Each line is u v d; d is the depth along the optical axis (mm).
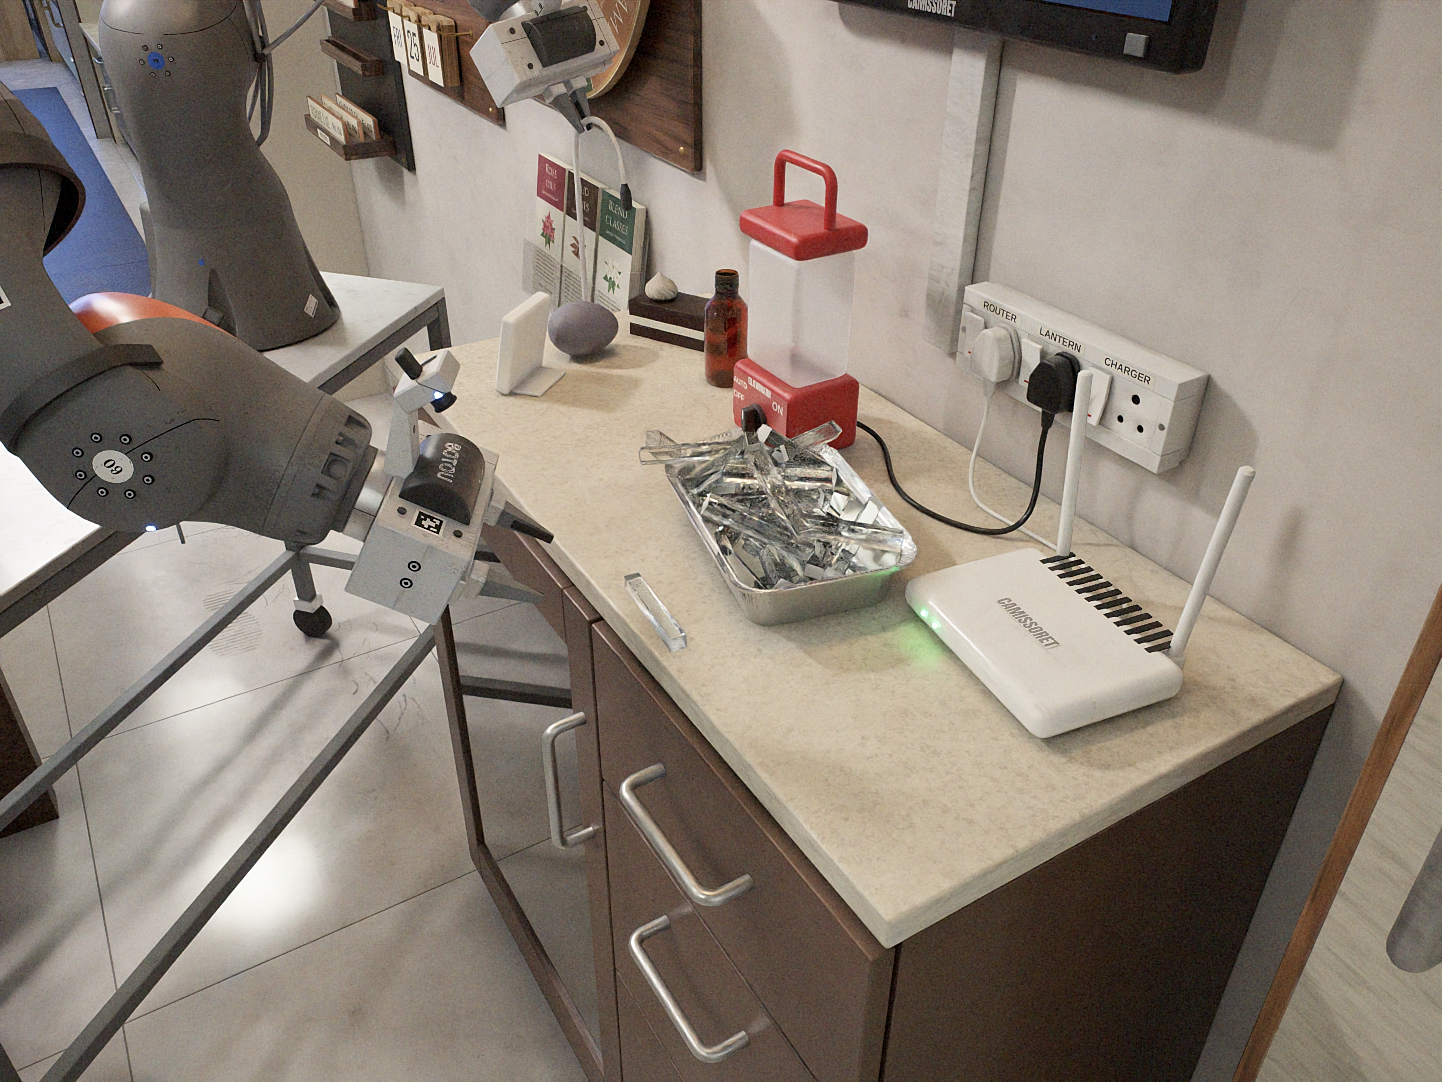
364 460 746
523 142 1791
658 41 1317
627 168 1509
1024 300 928
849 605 843
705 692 767
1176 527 880
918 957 647
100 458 641
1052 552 915
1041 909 705
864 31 1031
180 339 684
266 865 1716
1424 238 666
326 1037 1479
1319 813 841
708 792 765
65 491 655
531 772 1563
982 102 910
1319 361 742
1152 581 882
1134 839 729
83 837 1762
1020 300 928
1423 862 587
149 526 678
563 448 1058
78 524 1143
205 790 1845
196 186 1403
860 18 1031
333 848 1743
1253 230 756
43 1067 1446
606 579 879
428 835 1766
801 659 798
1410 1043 623
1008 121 913
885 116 1038
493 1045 1470
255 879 1693
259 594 1984
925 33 965
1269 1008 710
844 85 1076
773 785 695
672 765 810
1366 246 695
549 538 836
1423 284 673
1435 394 685
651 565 895
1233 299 783
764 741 728
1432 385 685
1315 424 756
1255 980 944
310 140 2693
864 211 1102
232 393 692
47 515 1157
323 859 1725
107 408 633
